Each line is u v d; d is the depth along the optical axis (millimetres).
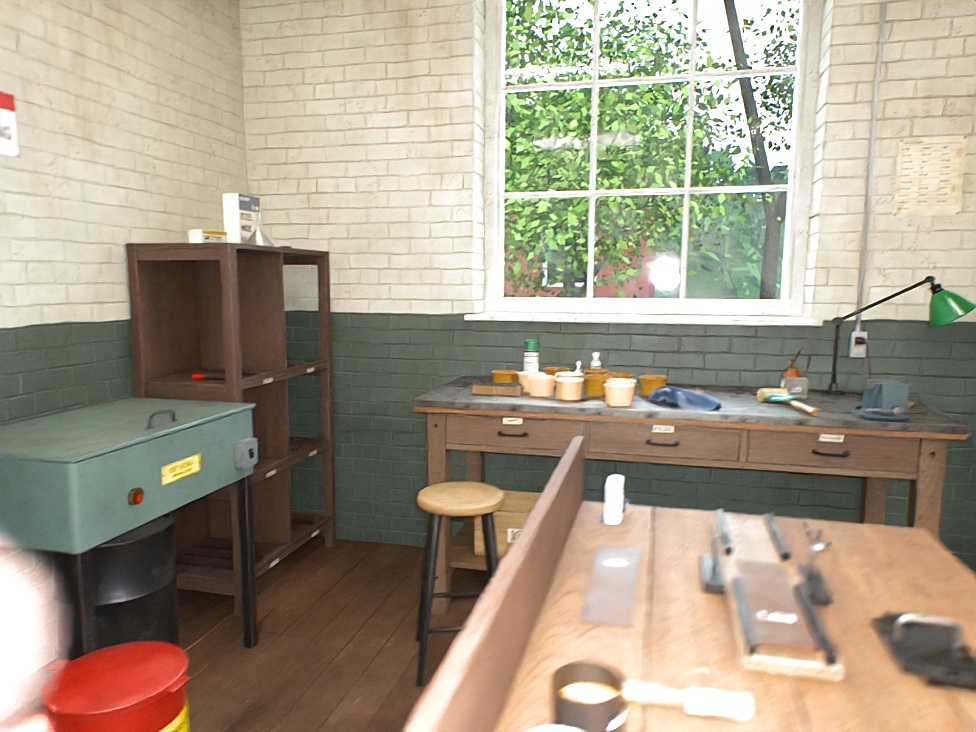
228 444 2391
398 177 3378
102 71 2652
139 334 2798
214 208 3324
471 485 2548
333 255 3512
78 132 2554
